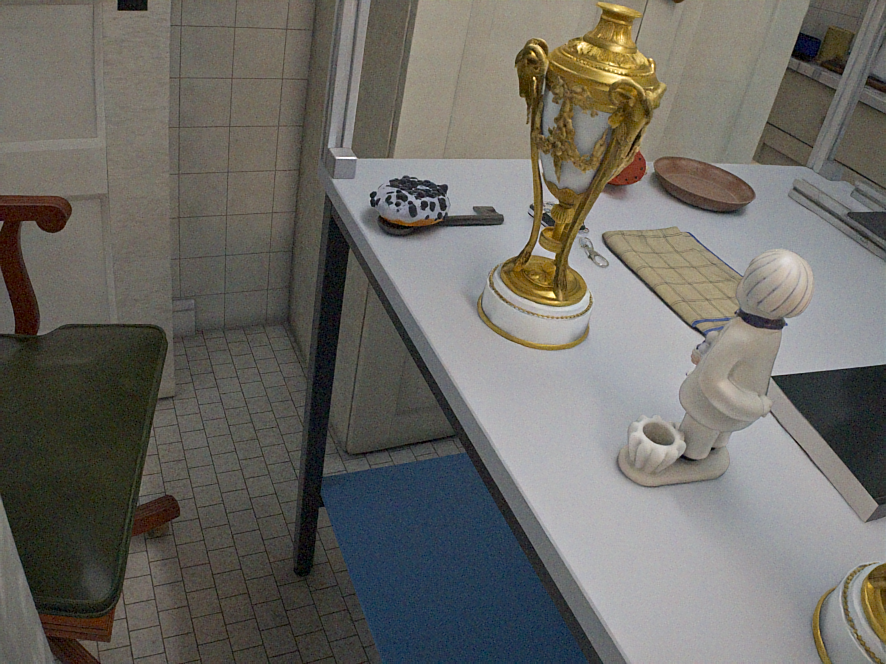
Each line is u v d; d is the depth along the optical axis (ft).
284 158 5.302
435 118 3.746
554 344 1.986
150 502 3.950
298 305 5.741
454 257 2.329
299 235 5.538
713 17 4.130
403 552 3.469
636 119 1.597
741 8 4.179
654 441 1.639
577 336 2.018
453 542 3.573
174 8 4.389
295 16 4.749
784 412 1.848
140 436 2.945
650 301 2.309
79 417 2.847
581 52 1.651
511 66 3.763
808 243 2.988
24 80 3.534
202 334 5.792
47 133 3.741
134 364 3.255
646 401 1.857
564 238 2.009
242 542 4.193
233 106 4.919
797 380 1.910
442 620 3.178
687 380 1.591
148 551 4.002
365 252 2.356
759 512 1.570
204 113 4.858
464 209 2.646
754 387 1.496
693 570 1.401
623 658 1.214
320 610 3.904
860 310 2.535
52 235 4.064
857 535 1.546
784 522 1.553
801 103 6.624
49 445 2.665
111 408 2.973
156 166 4.114
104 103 3.779
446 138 3.855
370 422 4.818
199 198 5.189
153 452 4.647
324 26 4.610
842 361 2.200
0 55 3.409
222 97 4.850
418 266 2.242
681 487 1.604
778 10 4.308
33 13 3.378
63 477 2.576
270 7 4.645
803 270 1.385
